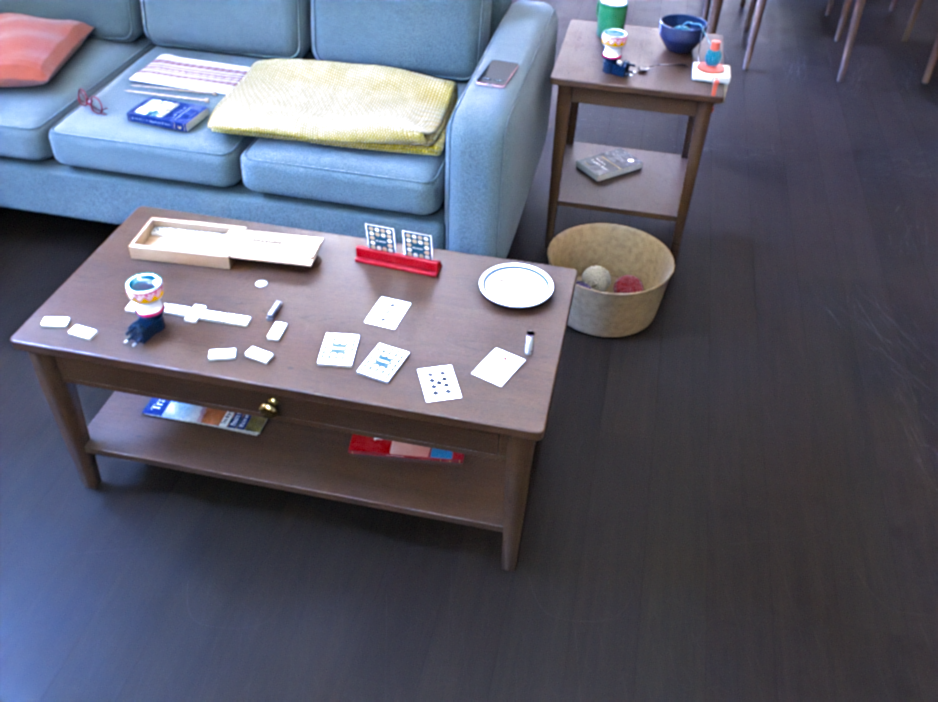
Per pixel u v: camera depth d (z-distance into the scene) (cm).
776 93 364.8
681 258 269.5
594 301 229.1
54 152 235.2
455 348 166.7
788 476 202.4
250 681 160.4
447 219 222.8
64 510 189.0
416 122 225.8
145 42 278.8
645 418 215.6
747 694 161.2
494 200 215.5
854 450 209.3
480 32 248.9
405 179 217.8
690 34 243.5
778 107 354.5
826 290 258.9
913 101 362.6
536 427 151.3
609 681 162.4
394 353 164.0
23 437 204.9
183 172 229.3
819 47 405.3
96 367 168.7
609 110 347.9
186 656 163.8
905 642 170.4
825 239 280.1
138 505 190.6
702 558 184.1
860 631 171.9
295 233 195.4
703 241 277.2
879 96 365.5
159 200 239.0
